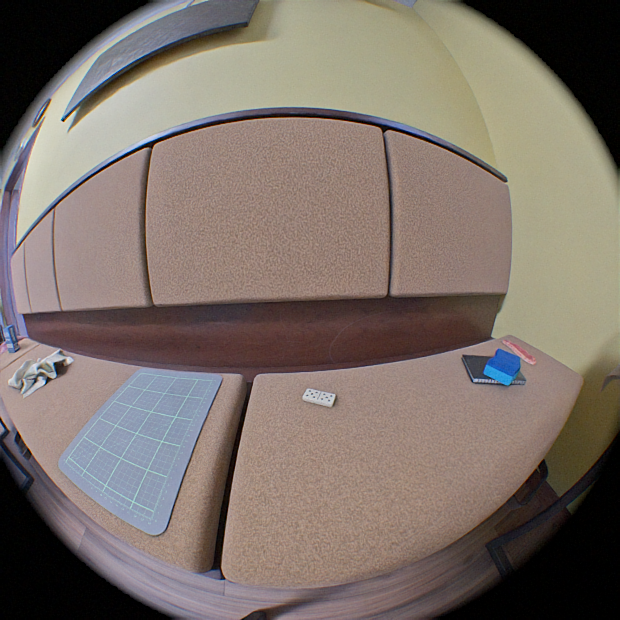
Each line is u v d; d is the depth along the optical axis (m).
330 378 0.331
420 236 0.349
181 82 0.228
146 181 0.275
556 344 0.234
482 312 0.473
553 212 0.197
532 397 0.159
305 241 0.337
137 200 0.275
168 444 0.165
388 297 0.427
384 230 0.342
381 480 0.138
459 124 0.321
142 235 0.304
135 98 0.204
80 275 0.291
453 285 0.387
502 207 0.337
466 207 0.335
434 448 0.161
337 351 0.453
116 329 0.388
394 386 0.293
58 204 0.205
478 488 0.083
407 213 0.335
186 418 0.216
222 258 0.332
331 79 0.282
